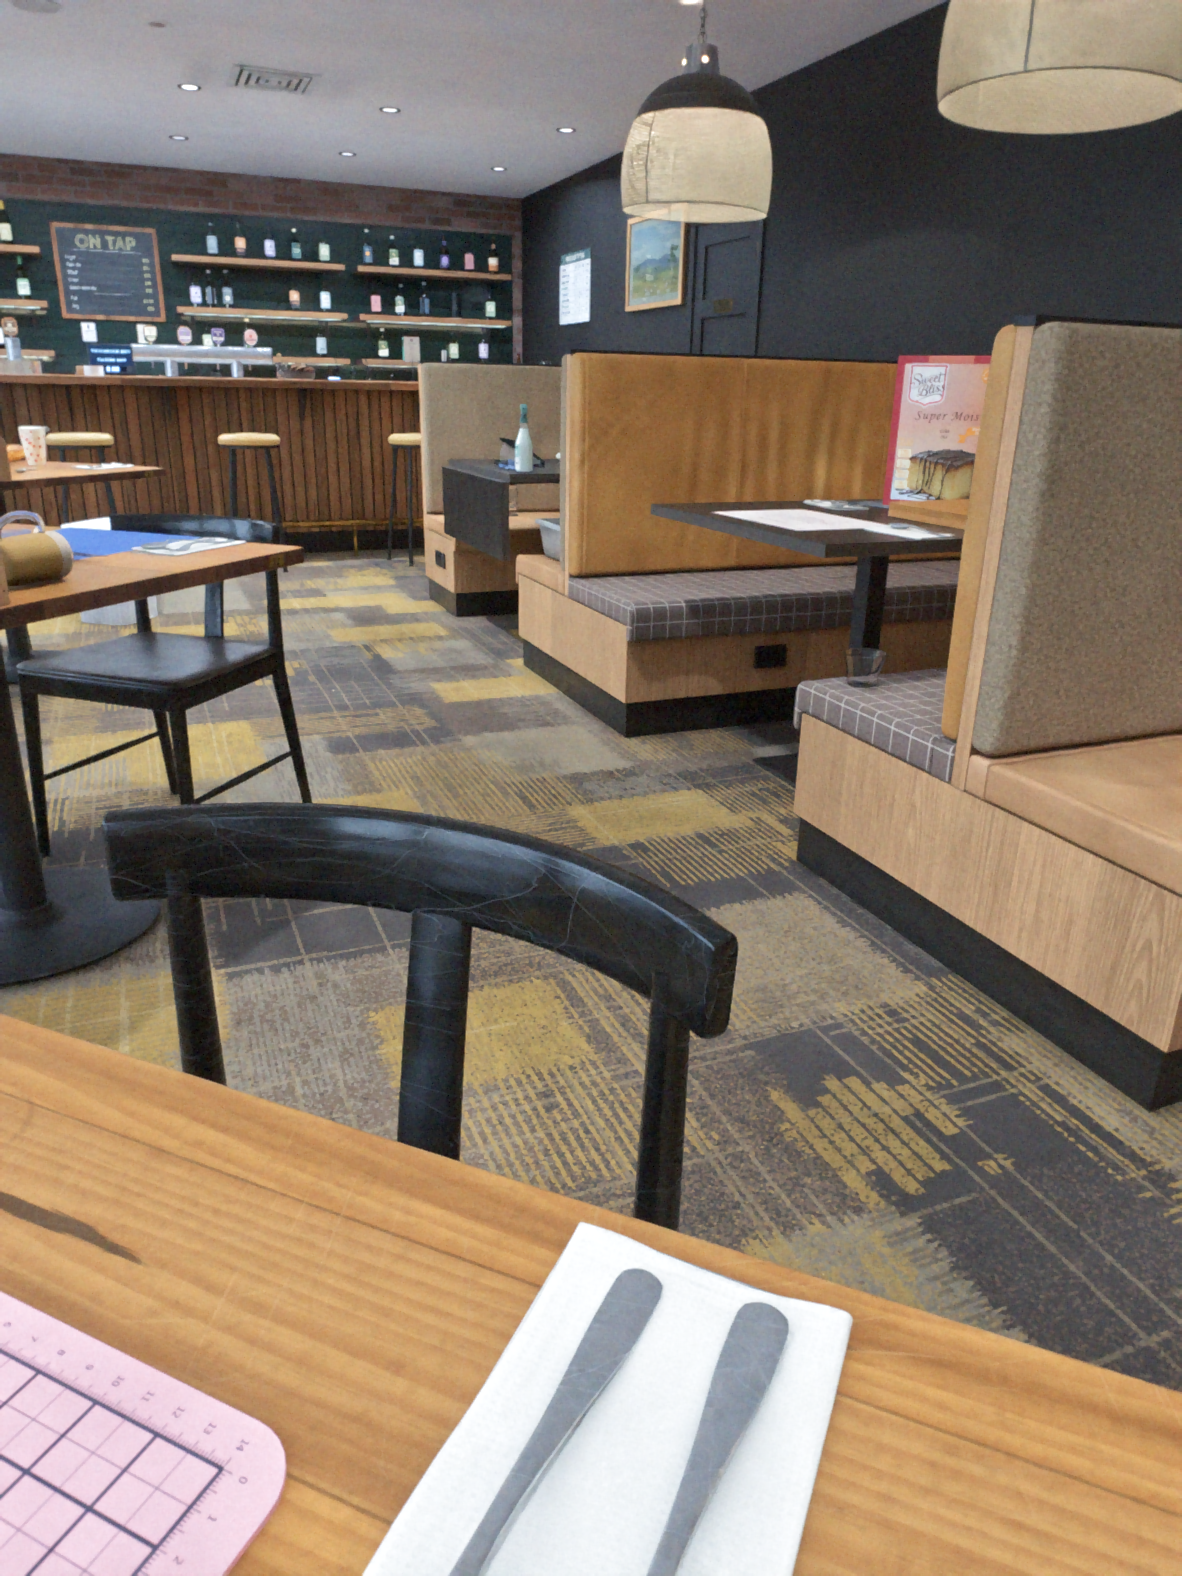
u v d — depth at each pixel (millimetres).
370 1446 320
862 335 5101
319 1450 319
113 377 6012
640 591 3435
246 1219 407
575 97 5906
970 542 1851
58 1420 323
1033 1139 1588
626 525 3612
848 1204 1453
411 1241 398
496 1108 1634
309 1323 362
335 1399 335
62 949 2016
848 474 3874
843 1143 1572
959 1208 1450
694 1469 303
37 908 2102
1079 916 1723
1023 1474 316
